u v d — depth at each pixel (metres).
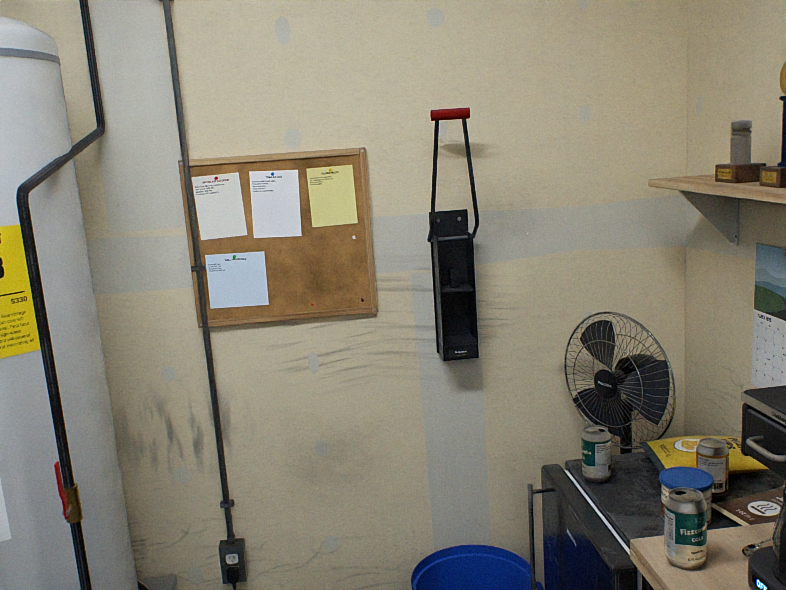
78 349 1.699
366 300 2.190
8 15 1.959
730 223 1.987
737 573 1.263
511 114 2.144
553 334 2.283
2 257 1.531
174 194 2.088
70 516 1.534
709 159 2.095
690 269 2.258
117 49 2.001
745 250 1.956
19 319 1.566
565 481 1.817
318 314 2.178
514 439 2.336
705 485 1.548
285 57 2.050
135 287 2.126
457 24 2.081
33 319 1.589
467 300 2.231
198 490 2.261
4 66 1.509
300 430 2.258
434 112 1.995
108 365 2.160
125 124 2.040
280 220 2.118
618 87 2.161
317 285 2.166
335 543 2.339
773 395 1.155
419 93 2.106
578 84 2.147
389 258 2.186
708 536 1.380
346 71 2.074
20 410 1.585
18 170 1.544
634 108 2.177
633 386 2.044
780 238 1.803
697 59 2.113
